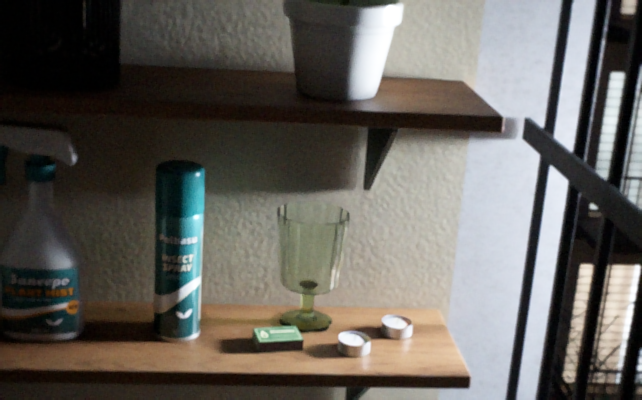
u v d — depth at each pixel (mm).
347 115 1068
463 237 1331
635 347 970
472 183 1308
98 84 1080
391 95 1148
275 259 1316
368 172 1254
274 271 1321
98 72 1136
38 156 1132
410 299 1352
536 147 1233
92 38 1061
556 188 1321
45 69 1133
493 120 1084
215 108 1053
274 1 1210
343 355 1209
